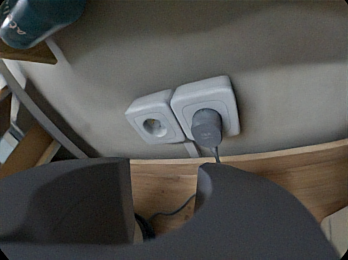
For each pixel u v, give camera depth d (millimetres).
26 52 128
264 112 196
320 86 132
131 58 184
